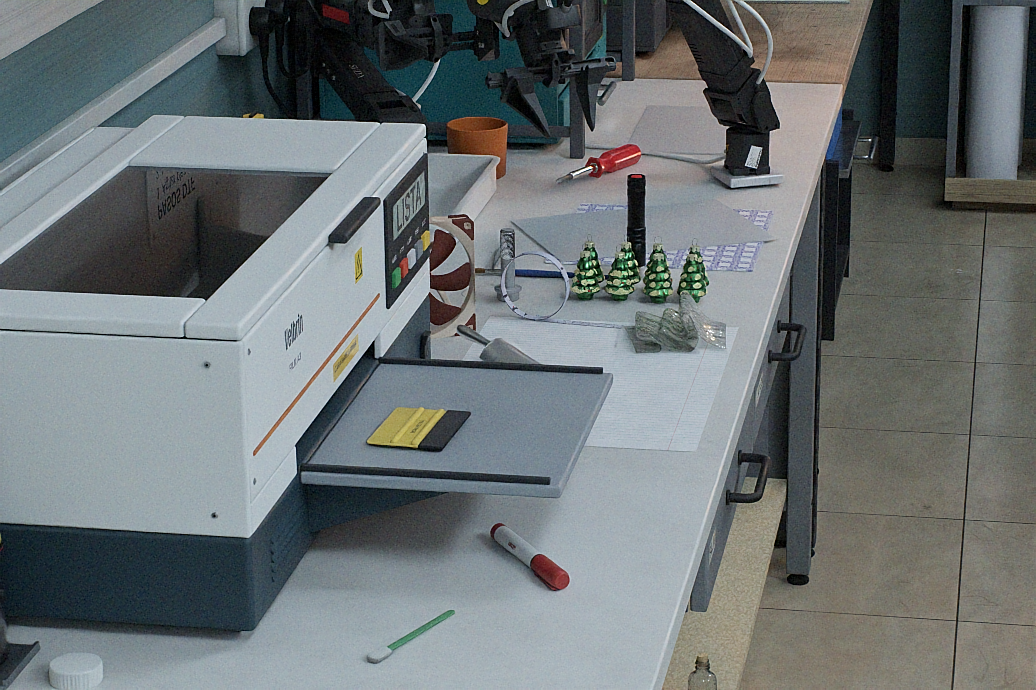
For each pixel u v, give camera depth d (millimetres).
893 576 4590
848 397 5469
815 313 4402
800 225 3581
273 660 2271
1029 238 6566
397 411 2553
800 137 4003
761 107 3680
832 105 4199
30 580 2317
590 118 3310
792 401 4455
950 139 6753
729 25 3616
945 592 4523
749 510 4404
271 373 2308
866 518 4843
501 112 3932
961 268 6330
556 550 2493
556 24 3249
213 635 2321
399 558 2479
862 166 7255
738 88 3658
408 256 2793
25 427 2272
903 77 7198
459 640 2305
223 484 2254
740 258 3389
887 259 6409
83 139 2890
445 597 2392
